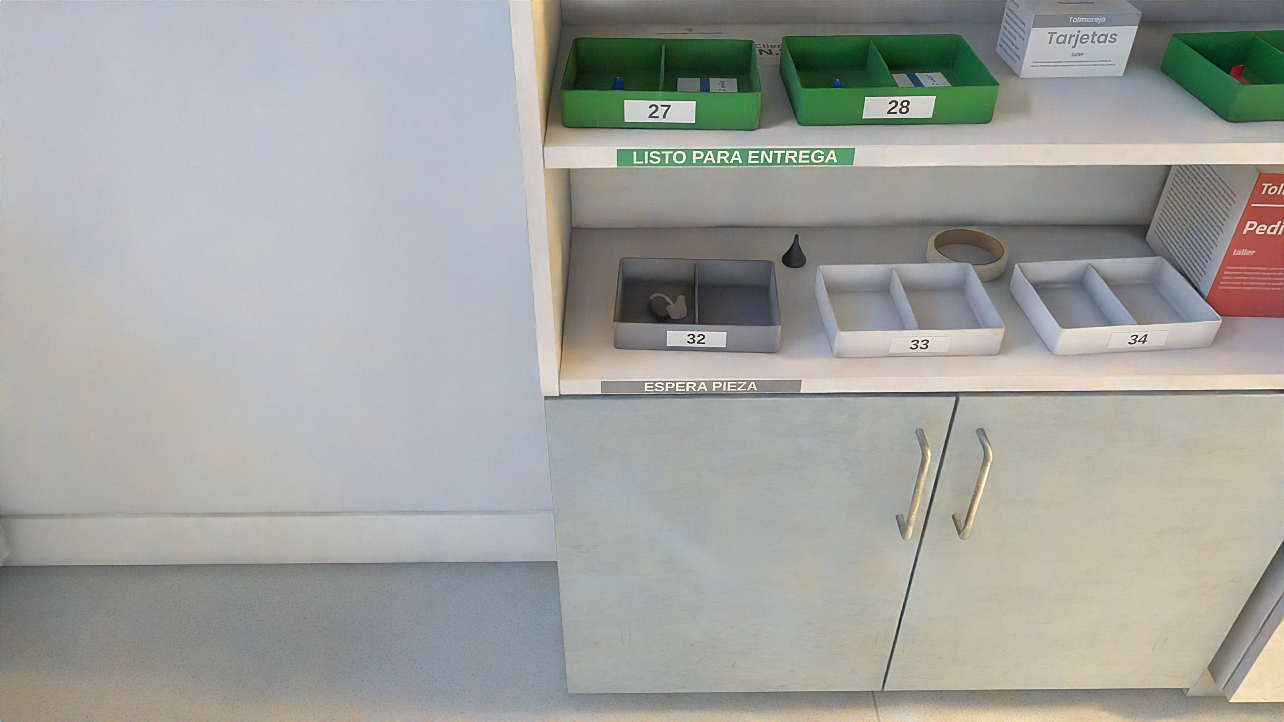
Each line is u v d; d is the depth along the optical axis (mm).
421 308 1296
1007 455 1044
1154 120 860
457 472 1483
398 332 1320
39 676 1427
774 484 1067
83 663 1444
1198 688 1385
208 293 1278
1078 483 1070
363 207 1202
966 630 1230
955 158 831
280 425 1421
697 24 1052
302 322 1308
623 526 1106
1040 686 1306
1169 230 1126
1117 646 1253
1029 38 912
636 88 913
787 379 979
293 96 1114
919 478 1011
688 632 1227
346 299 1286
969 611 1206
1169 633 1237
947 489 1074
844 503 1087
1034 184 1178
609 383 980
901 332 982
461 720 1370
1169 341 1003
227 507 1525
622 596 1182
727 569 1154
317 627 1493
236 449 1449
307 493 1507
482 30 1069
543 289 907
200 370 1357
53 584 1559
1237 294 1040
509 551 1576
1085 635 1238
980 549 1136
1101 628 1230
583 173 1164
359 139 1147
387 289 1277
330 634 1483
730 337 997
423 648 1463
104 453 1452
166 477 1484
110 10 1053
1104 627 1228
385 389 1381
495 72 1099
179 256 1243
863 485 1069
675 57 931
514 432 1433
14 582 1562
